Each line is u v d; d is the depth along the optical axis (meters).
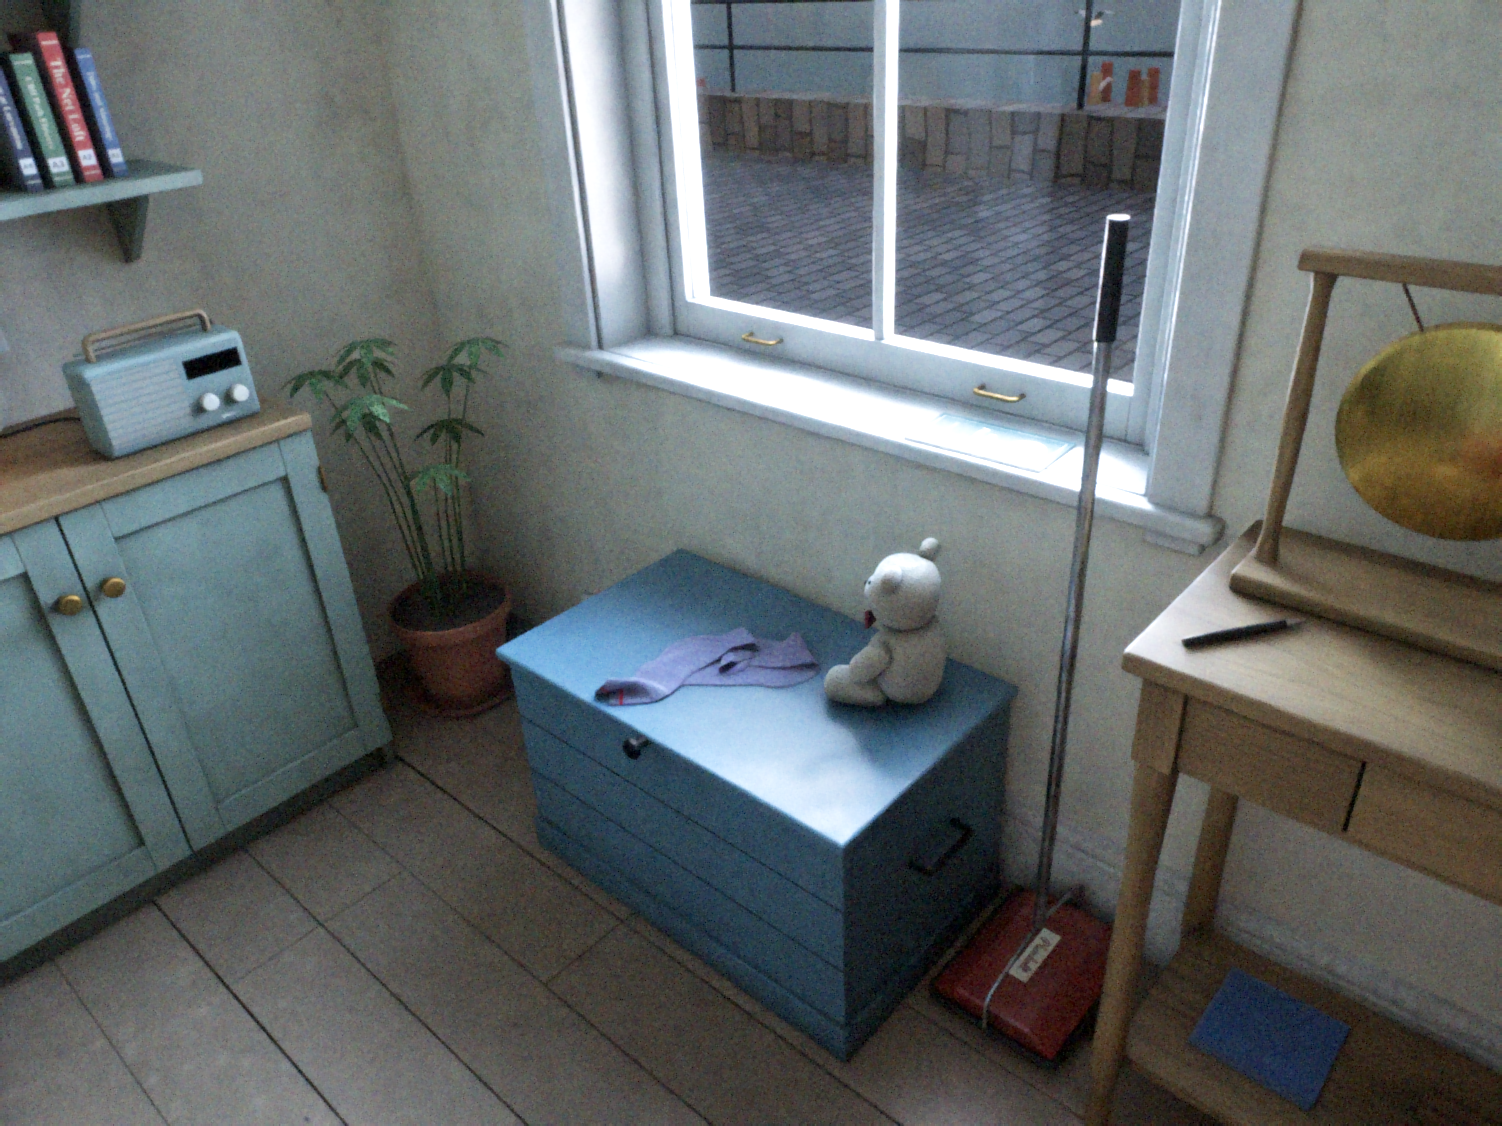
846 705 1.617
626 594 1.929
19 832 1.710
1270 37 1.104
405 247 2.314
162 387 1.713
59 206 1.622
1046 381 1.609
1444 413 1.006
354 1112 1.565
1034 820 1.776
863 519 1.784
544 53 1.822
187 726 1.866
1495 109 1.021
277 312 2.151
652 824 1.707
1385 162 1.096
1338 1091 1.325
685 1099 1.557
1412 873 1.384
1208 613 1.132
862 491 1.760
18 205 1.584
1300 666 1.044
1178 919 1.645
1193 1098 1.333
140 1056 1.665
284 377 2.201
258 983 1.774
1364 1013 1.417
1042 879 1.574
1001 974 1.576
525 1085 1.589
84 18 1.772
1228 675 1.038
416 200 2.285
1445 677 1.018
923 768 1.486
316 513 1.919
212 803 1.936
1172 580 1.447
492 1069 1.615
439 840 2.042
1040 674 1.663
